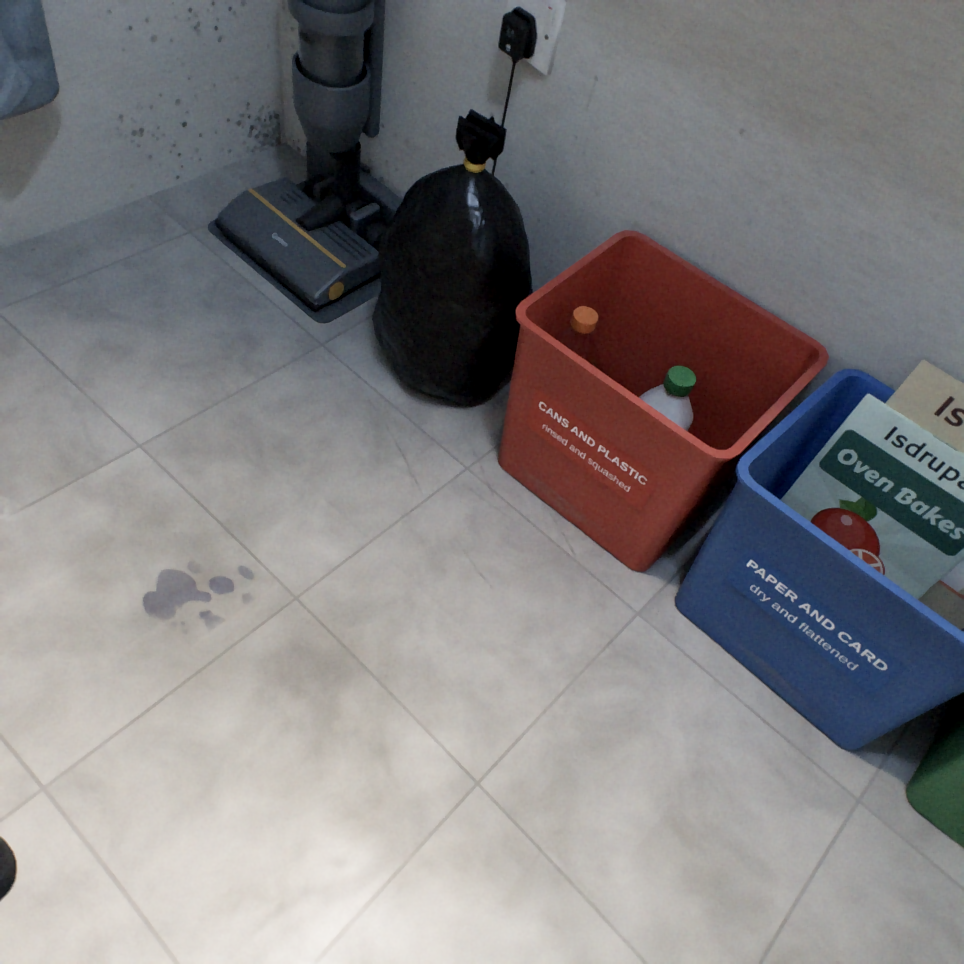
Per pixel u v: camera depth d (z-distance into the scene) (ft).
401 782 3.369
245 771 3.313
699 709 3.739
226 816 3.216
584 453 3.800
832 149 3.325
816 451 3.950
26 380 4.230
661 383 4.332
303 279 4.738
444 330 4.106
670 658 3.860
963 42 2.921
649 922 3.227
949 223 3.198
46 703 3.366
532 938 3.135
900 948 3.330
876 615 3.170
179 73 4.821
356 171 4.851
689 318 4.032
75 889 3.035
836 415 3.794
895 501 3.685
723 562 3.590
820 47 3.189
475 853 3.263
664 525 3.745
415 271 3.989
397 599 3.825
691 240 3.916
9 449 3.993
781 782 3.611
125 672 3.470
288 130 5.551
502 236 3.858
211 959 2.970
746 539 3.416
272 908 3.072
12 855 2.975
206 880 3.094
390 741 3.453
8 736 3.284
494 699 3.619
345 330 4.755
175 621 3.620
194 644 3.573
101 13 4.355
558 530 4.176
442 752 3.458
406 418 4.450
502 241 3.863
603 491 3.884
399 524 4.058
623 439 3.584
